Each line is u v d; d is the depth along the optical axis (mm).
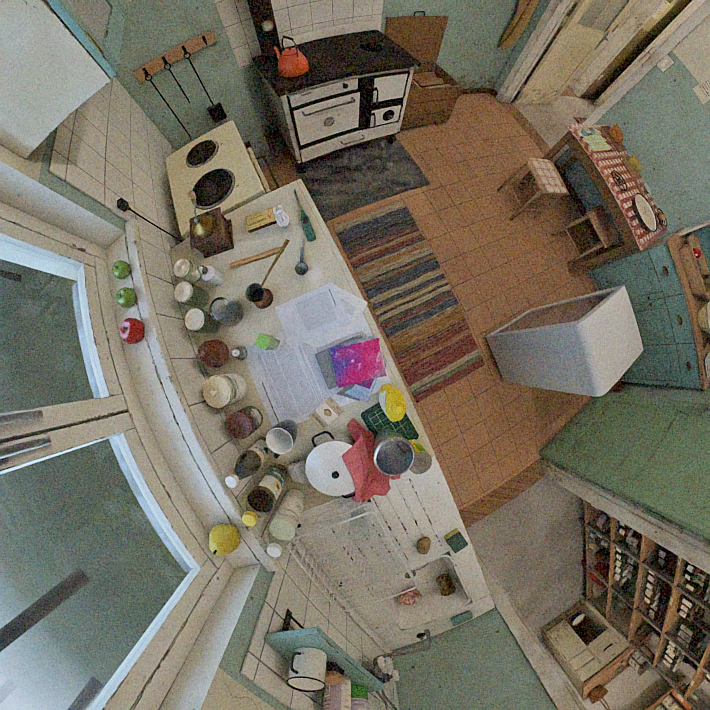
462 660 551
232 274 785
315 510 756
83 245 458
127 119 613
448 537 730
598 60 1200
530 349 1180
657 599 660
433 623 730
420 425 768
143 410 536
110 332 508
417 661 626
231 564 520
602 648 877
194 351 750
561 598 1546
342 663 324
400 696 476
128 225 555
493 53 1228
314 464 653
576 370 885
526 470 1615
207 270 686
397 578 900
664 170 761
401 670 603
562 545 1583
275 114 1324
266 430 766
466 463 1623
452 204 1695
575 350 859
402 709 417
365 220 1681
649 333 1198
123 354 534
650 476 710
